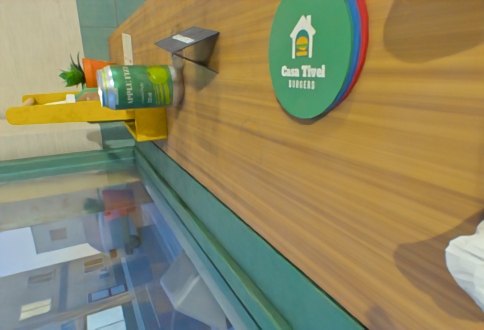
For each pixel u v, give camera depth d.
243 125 0.350
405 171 0.179
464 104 0.147
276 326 0.328
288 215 0.295
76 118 0.583
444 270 0.167
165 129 0.661
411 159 0.175
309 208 0.264
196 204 0.556
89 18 1.357
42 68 1.327
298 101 0.244
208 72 0.418
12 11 1.241
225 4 0.347
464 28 0.142
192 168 0.543
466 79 0.145
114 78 0.468
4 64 1.269
